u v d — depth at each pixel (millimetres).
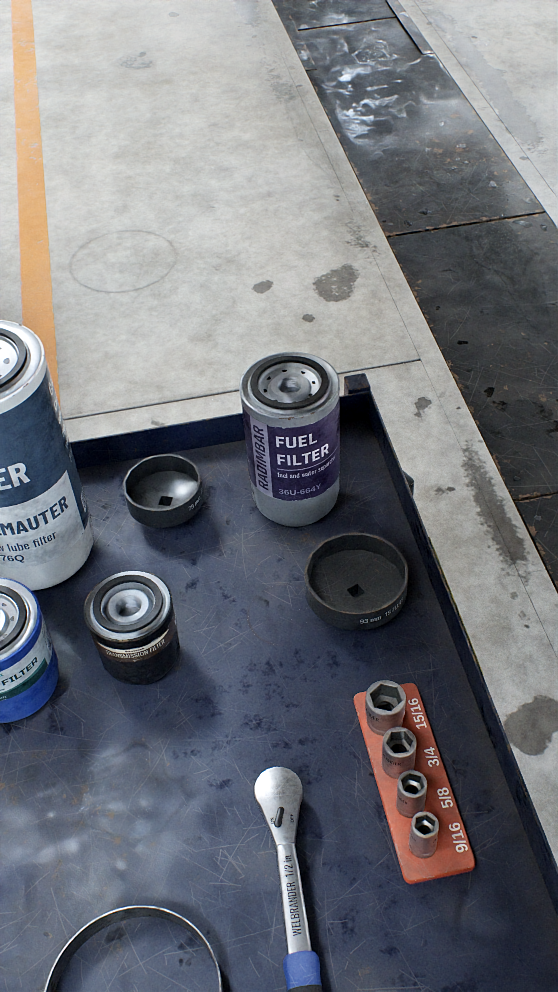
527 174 3081
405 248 2850
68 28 3982
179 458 1058
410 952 755
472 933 762
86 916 786
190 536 1044
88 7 4112
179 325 2662
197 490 1024
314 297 2715
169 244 2921
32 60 3799
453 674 916
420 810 815
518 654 1922
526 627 1963
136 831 830
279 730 887
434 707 894
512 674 1893
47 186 3175
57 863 815
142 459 1124
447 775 850
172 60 3740
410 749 819
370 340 2580
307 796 844
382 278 2757
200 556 1025
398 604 930
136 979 752
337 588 967
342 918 775
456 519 2159
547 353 2512
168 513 1013
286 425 922
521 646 1934
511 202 2980
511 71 3544
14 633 837
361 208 2999
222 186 3122
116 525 1059
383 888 789
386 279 2754
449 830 810
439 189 3048
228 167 3198
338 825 825
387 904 780
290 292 2735
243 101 3494
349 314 2657
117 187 3150
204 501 1076
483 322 2608
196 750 878
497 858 800
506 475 2240
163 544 1038
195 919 780
